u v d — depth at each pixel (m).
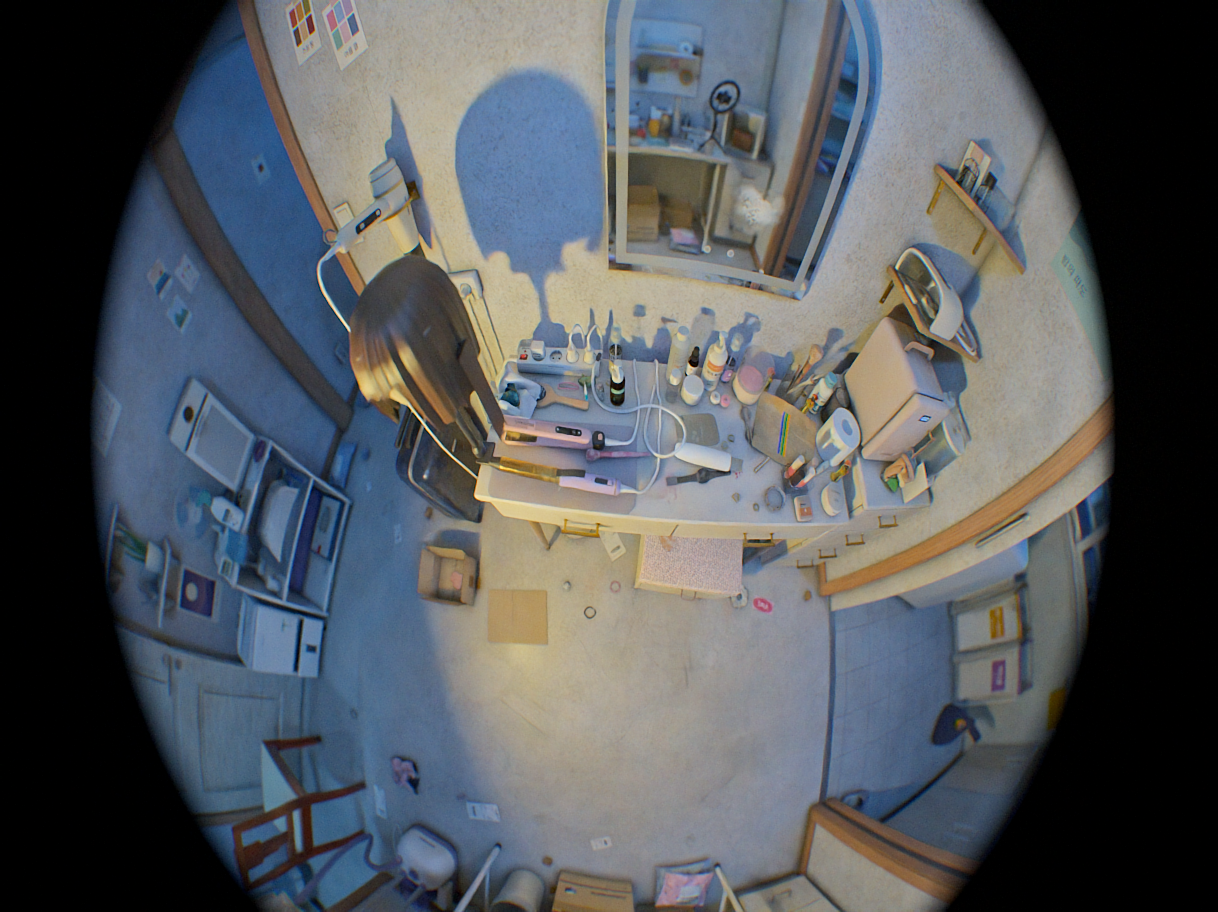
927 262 0.386
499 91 0.405
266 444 0.860
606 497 0.733
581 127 0.467
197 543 0.452
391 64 0.311
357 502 1.502
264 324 0.926
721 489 0.732
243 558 0.642
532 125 0.464
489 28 0.305
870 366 0.635
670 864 0.738
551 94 0.416
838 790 0.752
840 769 0.805
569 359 0.856
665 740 1.025
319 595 1.186
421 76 0.351
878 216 0.437
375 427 1.724
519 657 1.197
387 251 0.684
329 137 0.384
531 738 1.039
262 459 0.825
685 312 0.804
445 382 0.454
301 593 1.173
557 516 0.790
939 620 0.989
